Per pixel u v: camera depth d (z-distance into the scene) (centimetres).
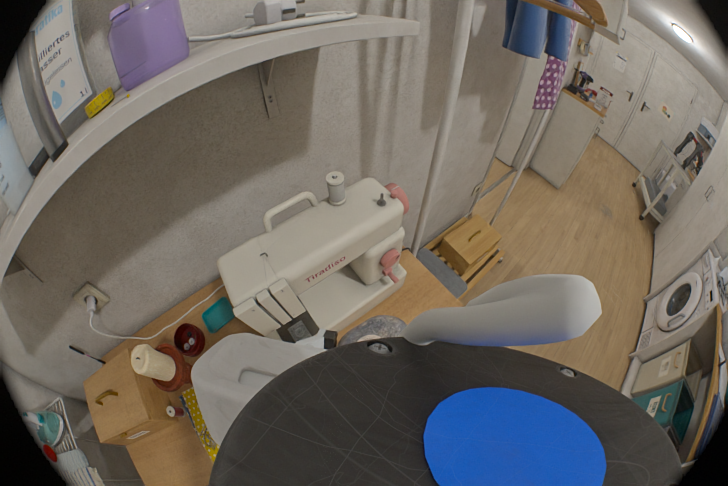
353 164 62.6
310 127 46.9
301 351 13.7
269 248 31.8
